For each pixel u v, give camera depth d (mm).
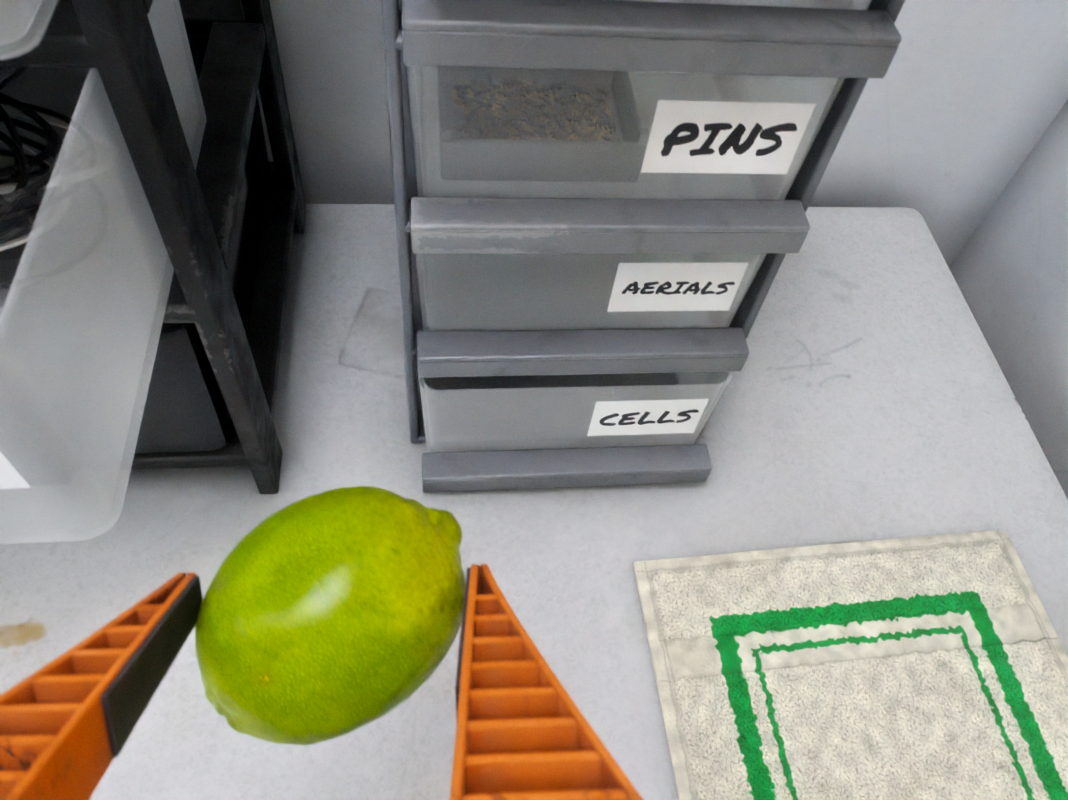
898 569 534
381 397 579
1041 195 728
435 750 450
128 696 165
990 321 796
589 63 310
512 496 544
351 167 714
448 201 380
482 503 539
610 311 457
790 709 476
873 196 776
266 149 694
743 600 512
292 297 624
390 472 546
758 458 579
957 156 742
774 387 617
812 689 483
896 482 578
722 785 449
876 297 681
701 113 355
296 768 438
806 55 316
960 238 829
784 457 581
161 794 426
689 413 514
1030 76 677
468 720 150
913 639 507
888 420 608
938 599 524
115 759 433
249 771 435
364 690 184
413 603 188
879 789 455
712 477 566
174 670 461
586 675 481
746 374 621
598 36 302
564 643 490
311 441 554
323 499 200
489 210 379
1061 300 704
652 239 389
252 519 518
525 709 155
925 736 474
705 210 392
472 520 531
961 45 650
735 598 512
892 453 592
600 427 518
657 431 528
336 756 443
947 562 540
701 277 441
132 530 506
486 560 516
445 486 525
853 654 498
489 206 380
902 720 478
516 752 147
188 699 453
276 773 436
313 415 566
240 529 513
